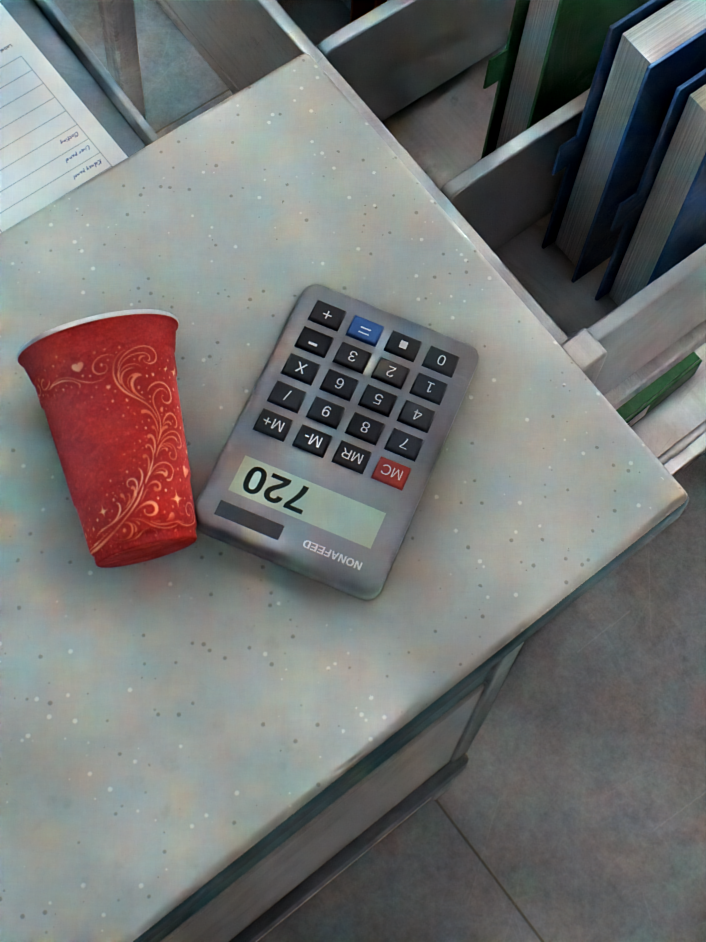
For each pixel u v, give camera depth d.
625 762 1.912
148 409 0.842
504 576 0.886
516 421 0.926
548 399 0.934
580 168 1.294
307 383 0.905
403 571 0.881
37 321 0.920
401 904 1.817
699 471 2.083
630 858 1.866
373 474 0.882
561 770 1.900
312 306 0.929
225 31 1.390
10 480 0.878
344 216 0.971
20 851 0.798
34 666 0.837
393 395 0.906
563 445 0.923
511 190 1.314
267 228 0.962
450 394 0.914
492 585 0.883
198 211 0.962
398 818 1.572
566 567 0.892
